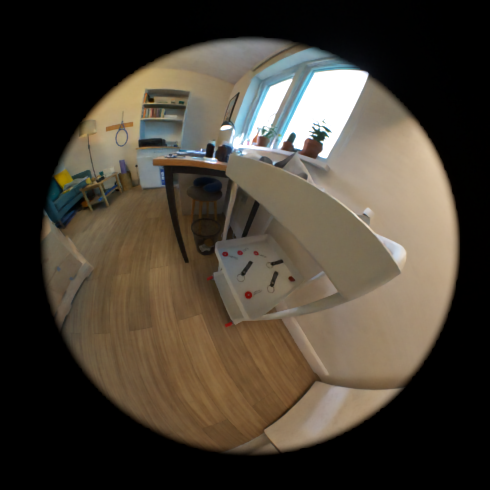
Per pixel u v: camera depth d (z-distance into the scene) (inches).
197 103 25.43
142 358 7.35
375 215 7.60
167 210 40.97
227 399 7.59
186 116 30.53
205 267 30.17
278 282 16.94
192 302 21.91
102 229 17.87
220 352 16.02
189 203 40.00
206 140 52.53
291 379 13.30
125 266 18.06
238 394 9.11
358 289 1.98
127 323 10.40
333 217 2.41
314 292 17.67
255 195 5.19
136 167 37.55
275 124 20.02
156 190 50.05
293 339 22.50
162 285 21.11
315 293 17.47
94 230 14.91
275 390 10.75
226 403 6.68
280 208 4.03
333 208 2.35
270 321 25.15
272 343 20.65
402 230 4.56
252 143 25.44
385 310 5.97
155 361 8.57
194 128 40.76
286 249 22.90
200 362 12.86
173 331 15.33
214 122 42.87
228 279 12.93
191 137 45.41
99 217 18.72
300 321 21.10
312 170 13.77
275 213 4.32
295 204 3.40
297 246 20.17
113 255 17.07
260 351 18.49
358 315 9.76
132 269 18.94
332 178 11.45
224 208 53.30
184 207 40.07
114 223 22.75
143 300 16.16
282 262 20.67
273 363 16.58
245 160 5.20
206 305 22.82
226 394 8.59
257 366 15.44
